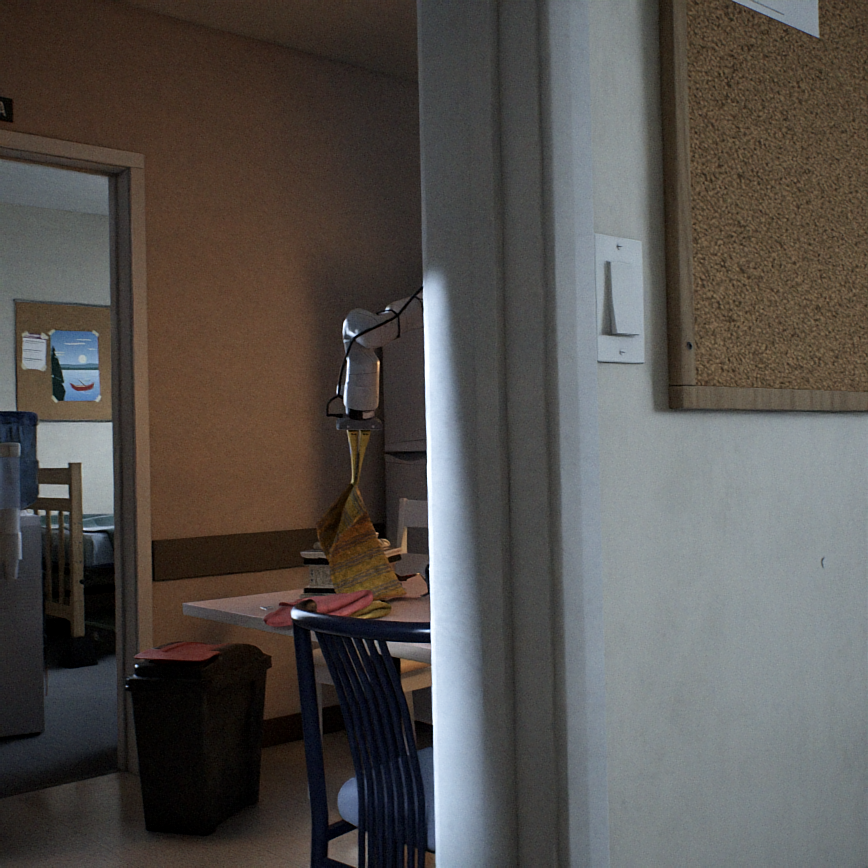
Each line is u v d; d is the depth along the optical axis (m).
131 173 3.750
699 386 1.079
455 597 1.043
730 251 1.129
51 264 6.800
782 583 1.197
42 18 3.576
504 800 0.979
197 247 3.924
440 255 1.057
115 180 3.810
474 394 1.022
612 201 1.026
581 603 0.962
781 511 1.200
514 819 0.982
